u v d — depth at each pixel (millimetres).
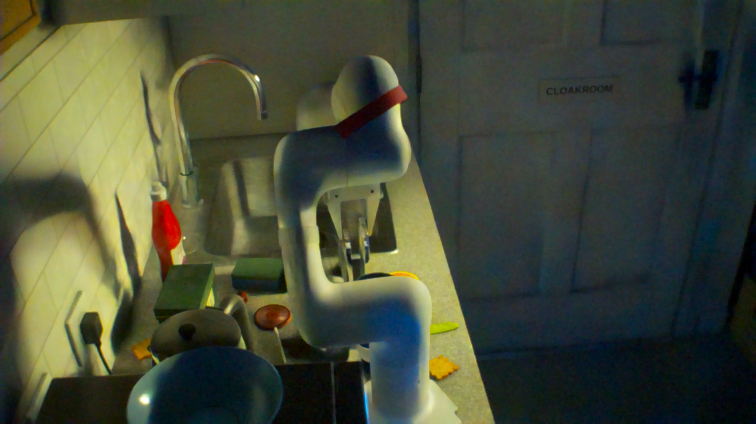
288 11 1860
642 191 2232
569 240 2291
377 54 1937
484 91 2013
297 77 1954
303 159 871
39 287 917
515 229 2269
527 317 2439
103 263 1191
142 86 1527
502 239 2284
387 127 888
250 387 714
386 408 958
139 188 1455
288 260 873
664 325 2510
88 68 1174
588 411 2256
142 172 1486
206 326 926
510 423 2233
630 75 2017
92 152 1173
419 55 1948
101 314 1158
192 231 1566
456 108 2033
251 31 1880
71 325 997
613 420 2214
